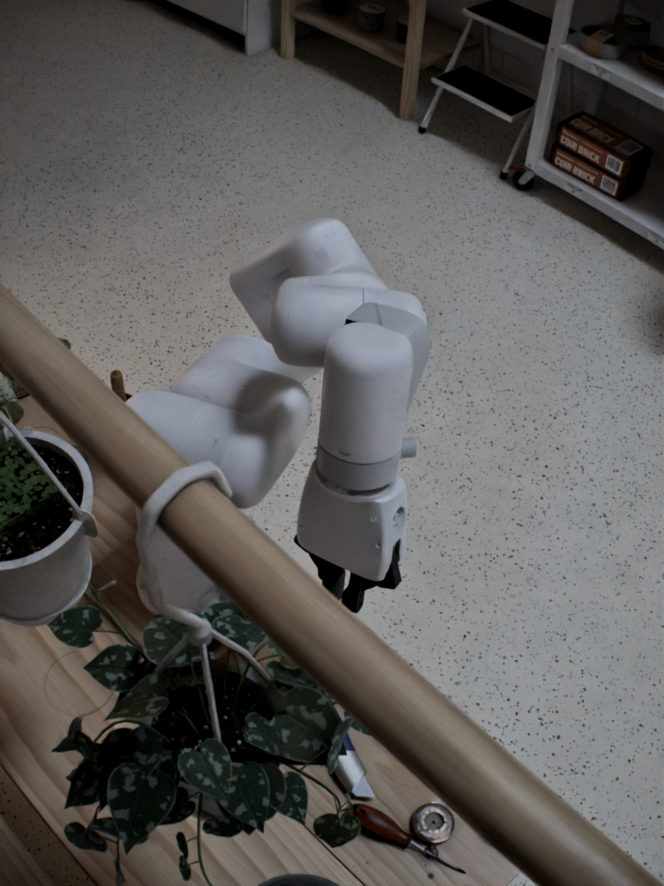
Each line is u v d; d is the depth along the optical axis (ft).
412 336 2.654
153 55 12.076
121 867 3.146
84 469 2.487
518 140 10.167
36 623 2.584
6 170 10.146
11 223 9.484
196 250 9.263
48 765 3.381
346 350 2.545
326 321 2.741
